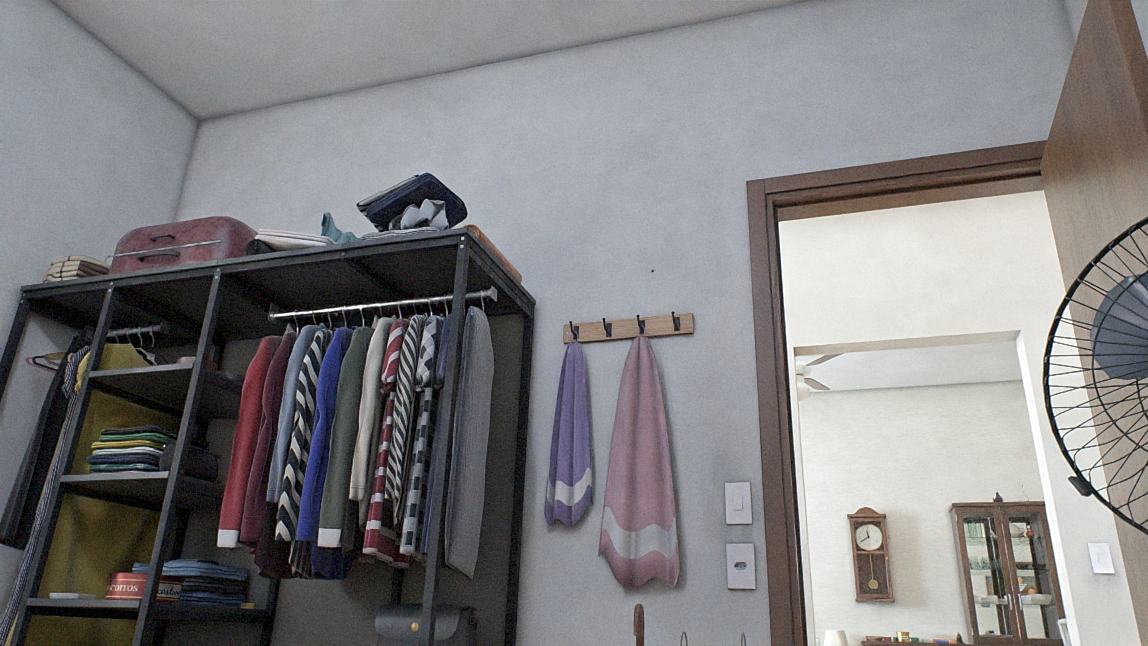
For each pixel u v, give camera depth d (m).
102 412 2.574
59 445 2.562
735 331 2.461
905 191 2.500
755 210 2.578
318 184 3.232
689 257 2.602
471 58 3.160
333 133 3.312
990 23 2.579
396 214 2.457
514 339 2.665
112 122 3.157
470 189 2.983
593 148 2.879
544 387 2.590
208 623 2.626
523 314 2.634
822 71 2.705
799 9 2.827
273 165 3.352
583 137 2.911
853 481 6.736
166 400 2.702
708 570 2.228
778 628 2.110
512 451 2.519
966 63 2.553
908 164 2.475
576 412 2.467
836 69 2.691
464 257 2.209
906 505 6.544
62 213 2.914
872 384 6.847
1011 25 2.554
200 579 2.422
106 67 3.153
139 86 3.300
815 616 6.449
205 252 2.623
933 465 6.592
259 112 3.500
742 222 2.589
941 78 2.561
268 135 3.429
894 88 2.599
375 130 3.245
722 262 2.559
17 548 2.446
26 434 2.712
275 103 3.467
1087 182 1.904
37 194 2.827
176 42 3.126
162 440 2.405
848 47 2.708
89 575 2.488
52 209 2.877
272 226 3.224
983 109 2.479
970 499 6.417
